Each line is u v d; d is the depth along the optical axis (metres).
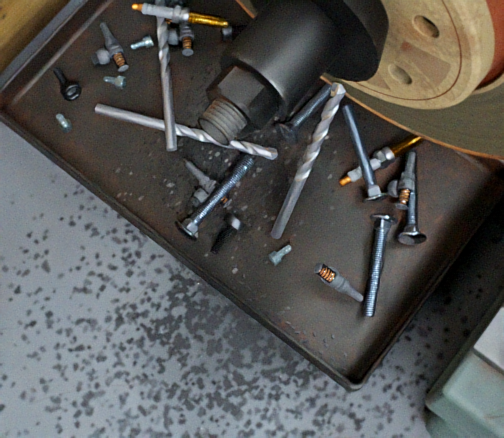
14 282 0.697
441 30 0.422
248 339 0.681
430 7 0.412
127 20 0.760
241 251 0.699
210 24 0.730
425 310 0.686
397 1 0.427
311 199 0.711
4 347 0.681
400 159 0.720
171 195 0.713
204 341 0.681
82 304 0.691
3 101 0.728
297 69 0.432
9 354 0.680
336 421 0.662
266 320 0.657
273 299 0.687
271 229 0.704
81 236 0.707
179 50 0.751
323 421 0.662
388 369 0.673
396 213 0.706
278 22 0.433
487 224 0.706
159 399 0.668
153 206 0.710
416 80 0.476
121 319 0.686
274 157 0.715
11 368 0.677
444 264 0.693
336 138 0.726
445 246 0.698
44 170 0.724
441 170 0.716
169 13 0.729
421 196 0.710
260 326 0.683
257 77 0.432
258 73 0.428
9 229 0.709
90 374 0.674
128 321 0.686
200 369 0.674
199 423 0.663
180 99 0.738
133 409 0.667
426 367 0.672
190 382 0.671
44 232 0.708
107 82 0.739
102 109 0.726
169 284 0.695
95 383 0.672
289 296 0.688
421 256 0.696
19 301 0.692
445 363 0.674
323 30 0.436
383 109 0.586
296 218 0.706
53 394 0.671
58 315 0.688
